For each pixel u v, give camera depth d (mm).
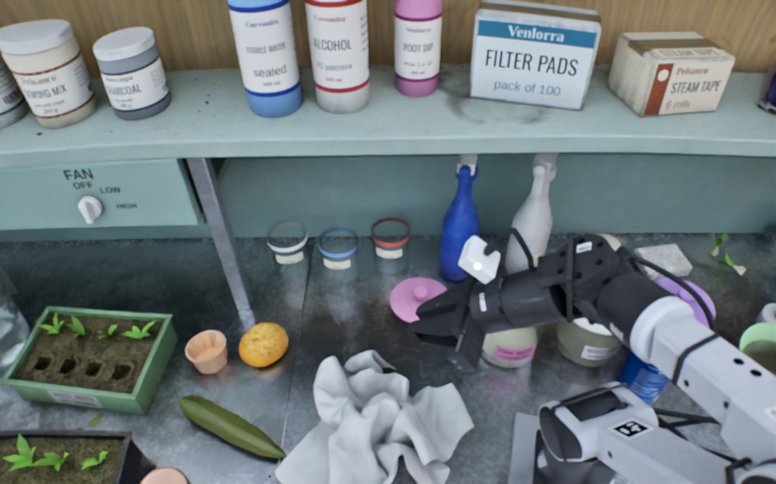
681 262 889
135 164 643
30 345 745
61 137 642
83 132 648
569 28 591
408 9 613
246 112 669
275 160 865
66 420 709
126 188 669
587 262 461
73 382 705
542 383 751
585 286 455
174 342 803
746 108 677
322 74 628
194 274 920
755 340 756
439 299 614
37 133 653
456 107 670
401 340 810
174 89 724
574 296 470
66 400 714
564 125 635
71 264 943
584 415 532
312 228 971
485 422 709
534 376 760
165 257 953
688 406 716
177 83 738
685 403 720
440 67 757
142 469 661
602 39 781
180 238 990
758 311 837
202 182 676
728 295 865
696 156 857
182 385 756
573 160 866
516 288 513
